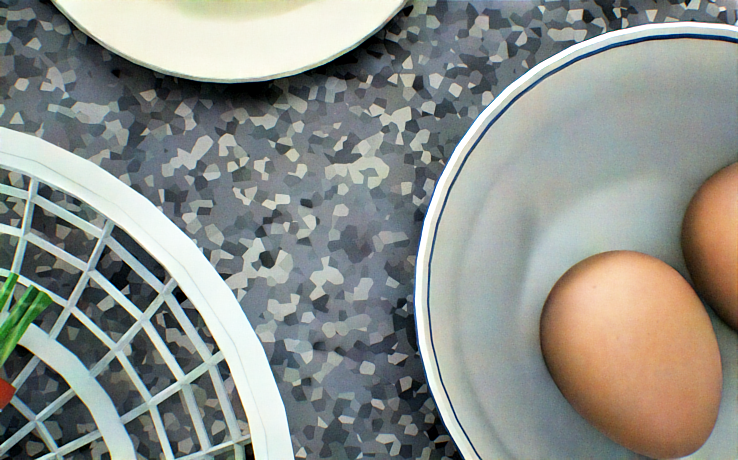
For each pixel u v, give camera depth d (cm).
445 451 46.2
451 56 48.5
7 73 47.5
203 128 47.6
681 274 47.1
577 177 47.0
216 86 47.8
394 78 48.3
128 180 47.1
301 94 48.0
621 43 44.3
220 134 47.6
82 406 45.7
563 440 45.7
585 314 42.8
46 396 45.7
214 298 41.5
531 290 46.7
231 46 46.8
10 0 47.9
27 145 42.0
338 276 47.0
